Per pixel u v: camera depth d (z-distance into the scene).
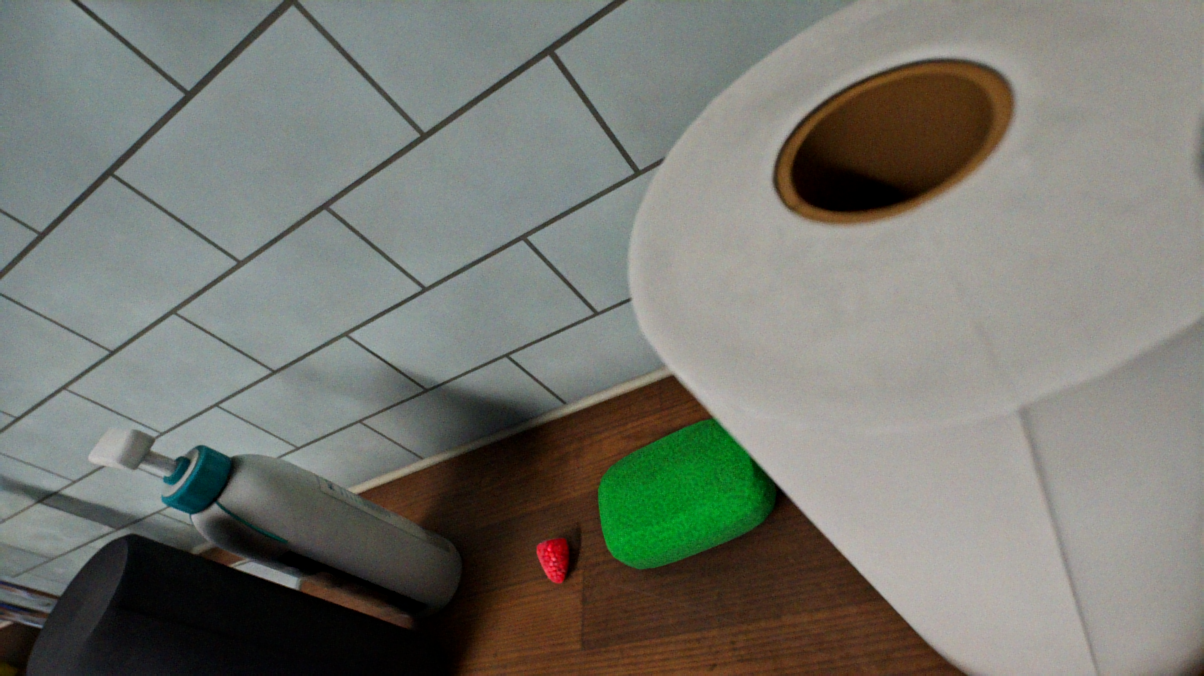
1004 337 0.088
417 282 0.376
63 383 0.459
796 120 0.135
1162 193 0.085
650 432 0.416
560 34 0.265
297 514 0.352
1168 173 0.087
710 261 0.130
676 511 0.330
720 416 0.123
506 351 0.425
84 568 0.306
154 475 0.563
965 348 0.090
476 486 0.485
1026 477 0.096
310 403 0.474
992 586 0.137
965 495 0.103
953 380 0.088
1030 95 0.104
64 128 0.301
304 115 0.295
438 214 0.338
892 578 0.162
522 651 0.378
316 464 0.544
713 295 0.124
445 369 0.440
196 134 0.303
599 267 0.365
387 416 0.486
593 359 0.430
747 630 0.310
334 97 0.288
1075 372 0.080
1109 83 0.098
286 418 0.490
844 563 0.302
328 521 0.365
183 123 0.298
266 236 0.351
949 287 0.095
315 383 0.455
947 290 0.095
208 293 0.386
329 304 0.392
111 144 0.307
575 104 0.289
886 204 0.151
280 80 0.282
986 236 0.095
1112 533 0.114
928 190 0.147
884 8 0.146
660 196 0.154
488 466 0.490
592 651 0.352
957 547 0.123
